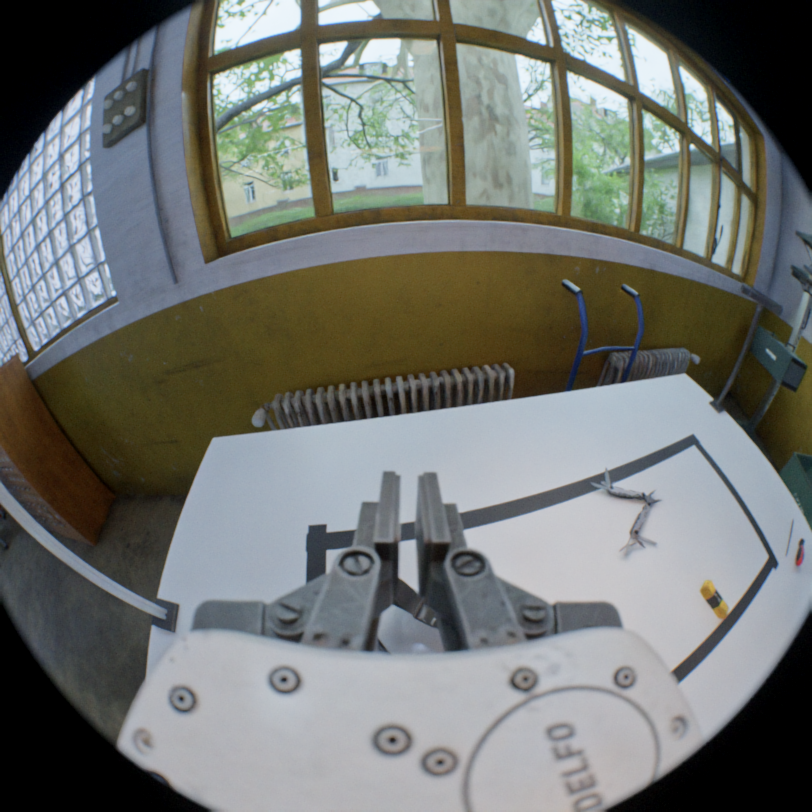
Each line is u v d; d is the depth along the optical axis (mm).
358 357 1130
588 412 647
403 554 417
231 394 1131
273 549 421
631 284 1056
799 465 554
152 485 1437
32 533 87
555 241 915
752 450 422
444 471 548
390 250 887
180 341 926
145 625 756
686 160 654
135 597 227
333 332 1045
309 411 1055
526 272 992
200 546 409
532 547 402
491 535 430
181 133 437
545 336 1192
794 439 815
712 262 1084
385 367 1179
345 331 1051
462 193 884
